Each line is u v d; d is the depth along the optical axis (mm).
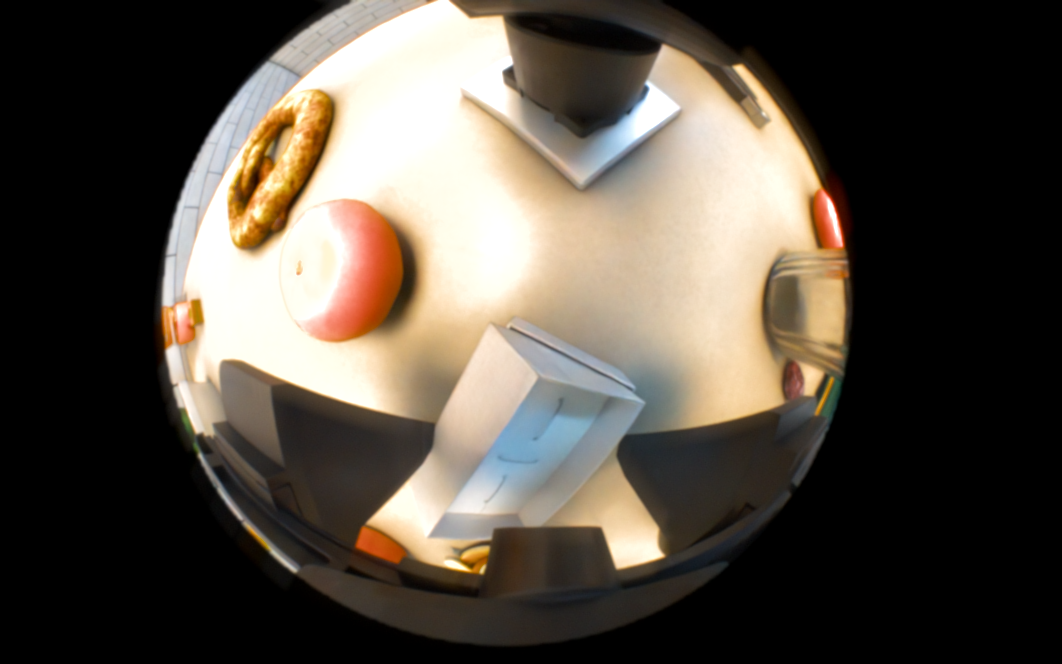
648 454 75
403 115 130
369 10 537
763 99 87
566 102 92
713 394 122
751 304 116
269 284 150
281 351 152
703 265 119
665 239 121
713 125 108
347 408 56
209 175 302
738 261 115
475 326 134
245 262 154
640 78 69
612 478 132
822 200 64
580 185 116
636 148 118
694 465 51
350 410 57
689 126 112
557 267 128
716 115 106
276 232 142
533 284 130
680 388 125
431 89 127
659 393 126
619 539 135
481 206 130
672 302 122
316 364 148
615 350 127
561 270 128
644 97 102
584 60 61
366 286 97
